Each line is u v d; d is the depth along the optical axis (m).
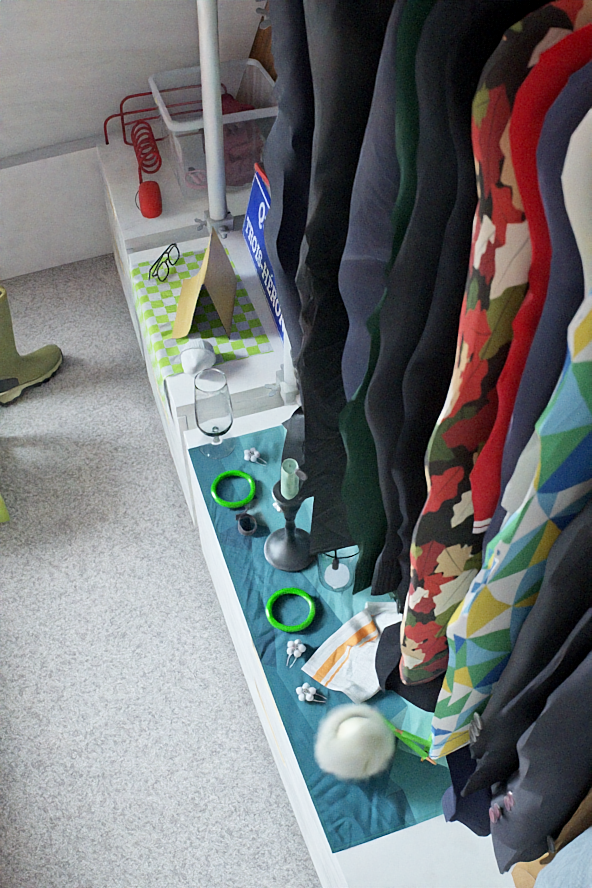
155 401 2.512
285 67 0.629
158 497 2.281
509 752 0.552
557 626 0.421
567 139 0.296
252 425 1.708
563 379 0.325
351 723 1.216
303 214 0.729
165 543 2.184
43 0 1.784
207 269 1.784
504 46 0.315
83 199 2.780
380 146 0.469
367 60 0.465
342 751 1.185
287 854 1.657
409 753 1.263
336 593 1.458
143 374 2.586
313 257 0.599
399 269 0.461
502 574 0.445
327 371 0.702
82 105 2.438
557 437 0.351
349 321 0.619
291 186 0.709
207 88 1.822
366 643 1.385
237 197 2.244
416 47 0.383
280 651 1.381
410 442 0.554
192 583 2.108
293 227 0.738
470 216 0.396
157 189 2.208
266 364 1.822
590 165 0.285
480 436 0.471
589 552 0.366
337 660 1.371
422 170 0.408
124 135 2.415
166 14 2.040
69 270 2.924
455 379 0.433
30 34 1.921
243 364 1.821
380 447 0.600
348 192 0.555
